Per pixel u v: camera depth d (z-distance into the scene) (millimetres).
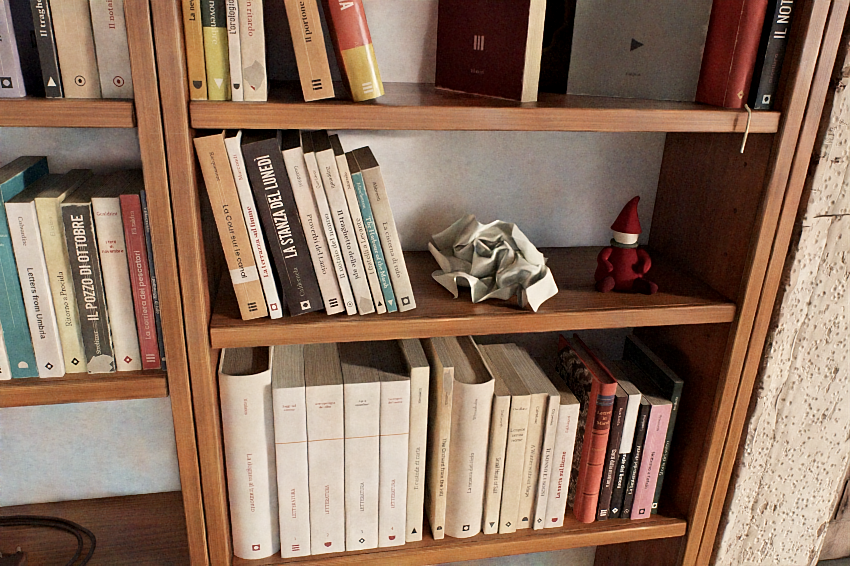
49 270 595
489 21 646
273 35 728
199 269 596
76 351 627
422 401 718
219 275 739
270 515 740
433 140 805
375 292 659
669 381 788
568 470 790
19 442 848
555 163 845
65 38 529
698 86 702
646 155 865
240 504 725
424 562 778
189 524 693
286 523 739
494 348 838
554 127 613
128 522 855
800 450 875
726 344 762
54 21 524
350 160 662
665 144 860
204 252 624
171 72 532
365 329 653
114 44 539
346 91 663
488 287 716
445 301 705
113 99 547
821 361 825
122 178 644
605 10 684
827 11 617
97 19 530
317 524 748
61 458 867
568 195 865
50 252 589
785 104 649
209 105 550
